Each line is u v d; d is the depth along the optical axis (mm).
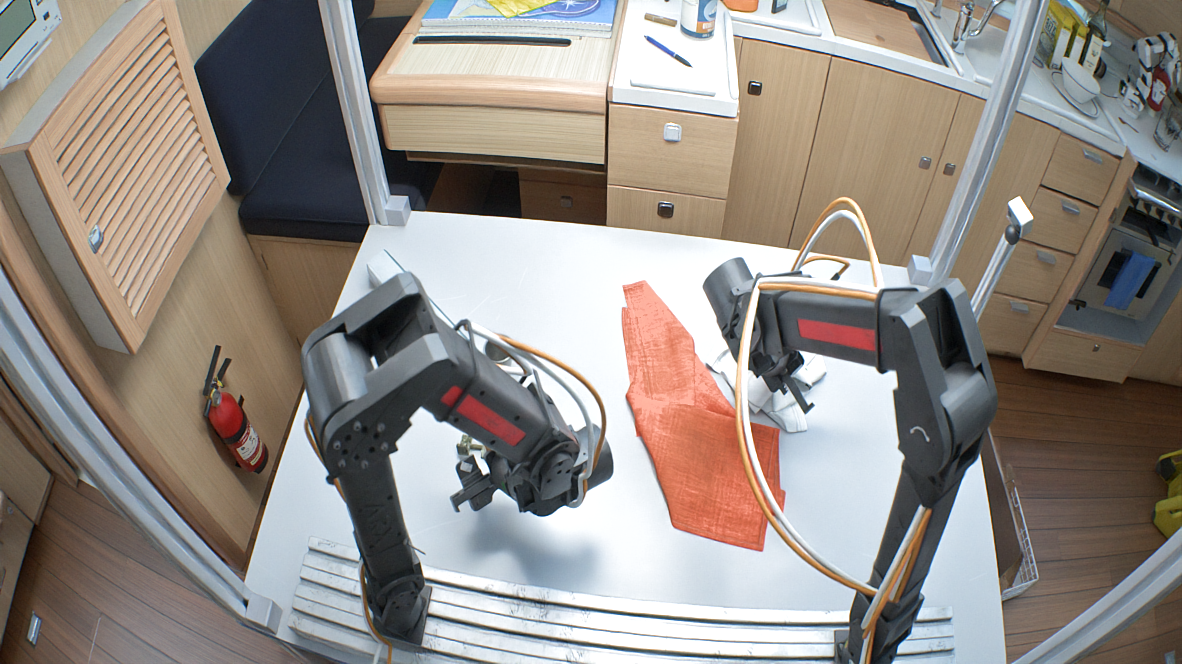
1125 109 1279
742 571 797
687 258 1112
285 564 787
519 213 2044
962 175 931
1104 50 1544
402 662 687
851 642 612
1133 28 1277
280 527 819
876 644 579
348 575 746
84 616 1315
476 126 1205
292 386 1775
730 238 1696
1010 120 799
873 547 805
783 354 632
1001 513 1180
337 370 432
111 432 1039
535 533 831
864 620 500
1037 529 1516
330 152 1462
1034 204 1385
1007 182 1366
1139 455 1615
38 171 602
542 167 1309
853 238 1616
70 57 724
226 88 1173
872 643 572
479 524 837
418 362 427
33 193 634
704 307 1050
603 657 698
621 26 1231
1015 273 1565
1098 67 1358
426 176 1435
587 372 977
